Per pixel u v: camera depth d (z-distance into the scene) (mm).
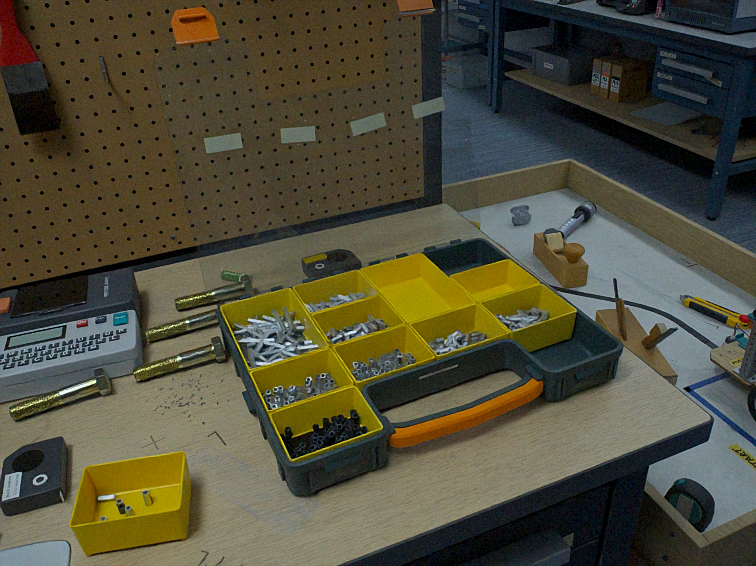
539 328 812
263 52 1010
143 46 942
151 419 770
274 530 628
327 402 717
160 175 1035
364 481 676
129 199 1033
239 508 653
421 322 826
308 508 649
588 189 2114
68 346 831
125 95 962
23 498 649
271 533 626
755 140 3192
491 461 690
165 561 604
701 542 918
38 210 988
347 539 616
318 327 824
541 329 814
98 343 835
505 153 3968
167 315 960
